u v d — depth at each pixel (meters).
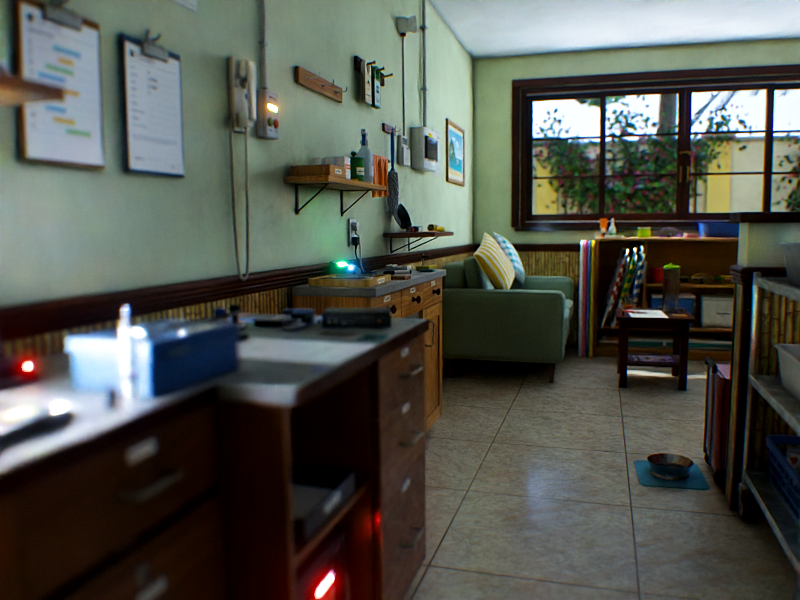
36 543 0.716
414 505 1.715
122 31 1.509
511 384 4.262
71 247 1.384
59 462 0.739
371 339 1.451
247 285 2.057
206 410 1.039
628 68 5.230
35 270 1.294
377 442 1.433
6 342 1.226
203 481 1.033
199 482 1.023
